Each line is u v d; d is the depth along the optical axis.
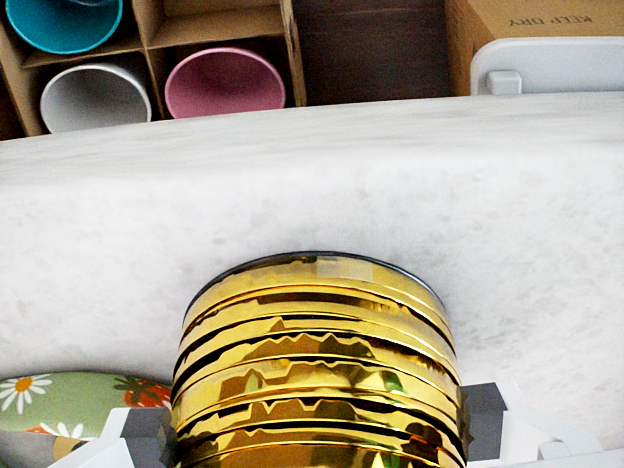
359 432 0.168
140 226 0.214
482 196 0.206
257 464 0.162
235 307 0.208
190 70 0.883
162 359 0.259
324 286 0.207
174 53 0.929
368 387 0.178
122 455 0.166
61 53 0.781
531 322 0.244
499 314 0.241
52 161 0.217
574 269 0.226
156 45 0.790
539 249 0.220
